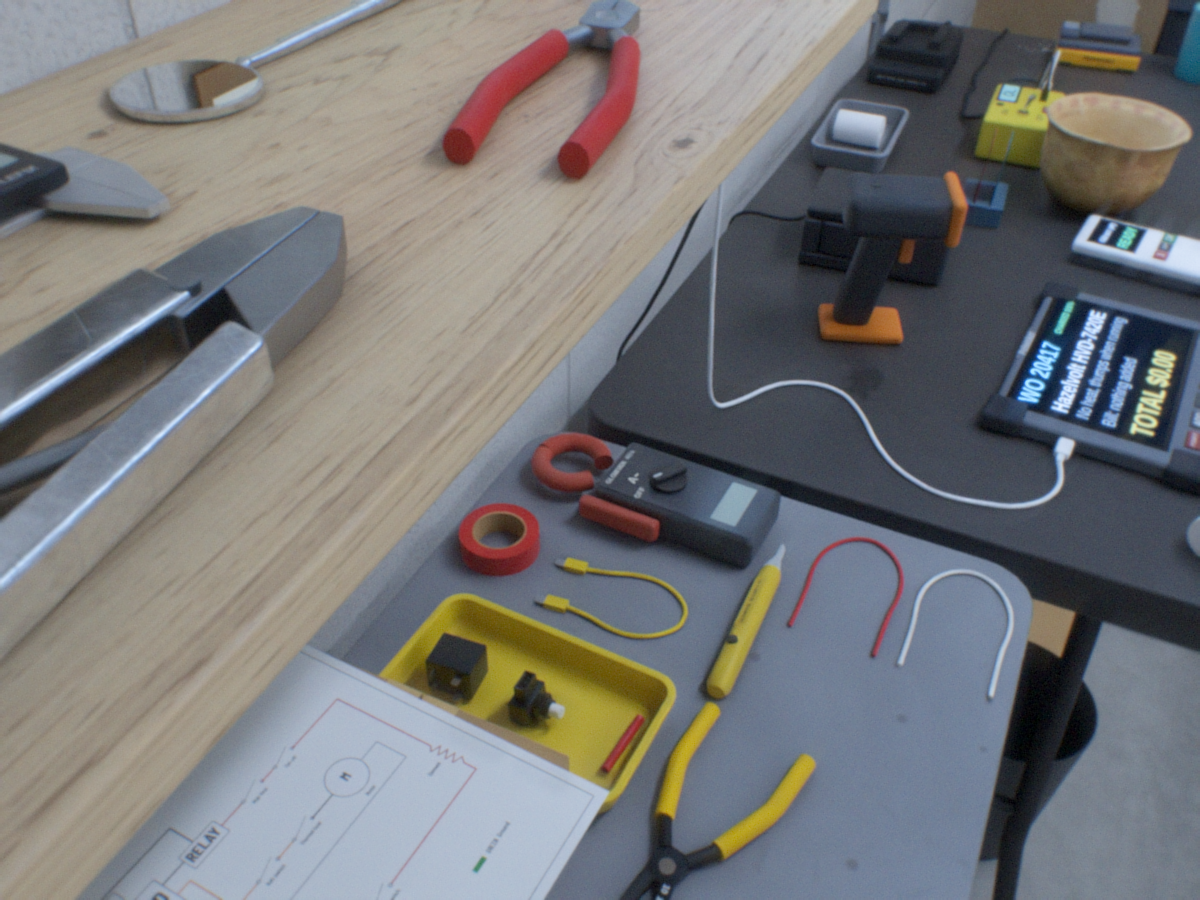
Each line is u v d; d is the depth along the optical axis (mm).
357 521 233
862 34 1748
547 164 371
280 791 576
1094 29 1620
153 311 263
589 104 413
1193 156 1387
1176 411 937
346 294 303
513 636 743
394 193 352
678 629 760
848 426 943
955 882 617
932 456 913
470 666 693
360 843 553
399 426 258
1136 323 1045
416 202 348
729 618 769
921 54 1544
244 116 398
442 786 580
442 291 305
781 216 1247
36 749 187
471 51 455
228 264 285
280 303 272
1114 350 1008
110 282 306
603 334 1072
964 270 1156
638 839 635
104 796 183
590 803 573
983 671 735
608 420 945
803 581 798
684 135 392
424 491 257
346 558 233
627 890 601
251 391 256
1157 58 1662
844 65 1696
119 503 220
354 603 773
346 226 334
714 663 729
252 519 232
